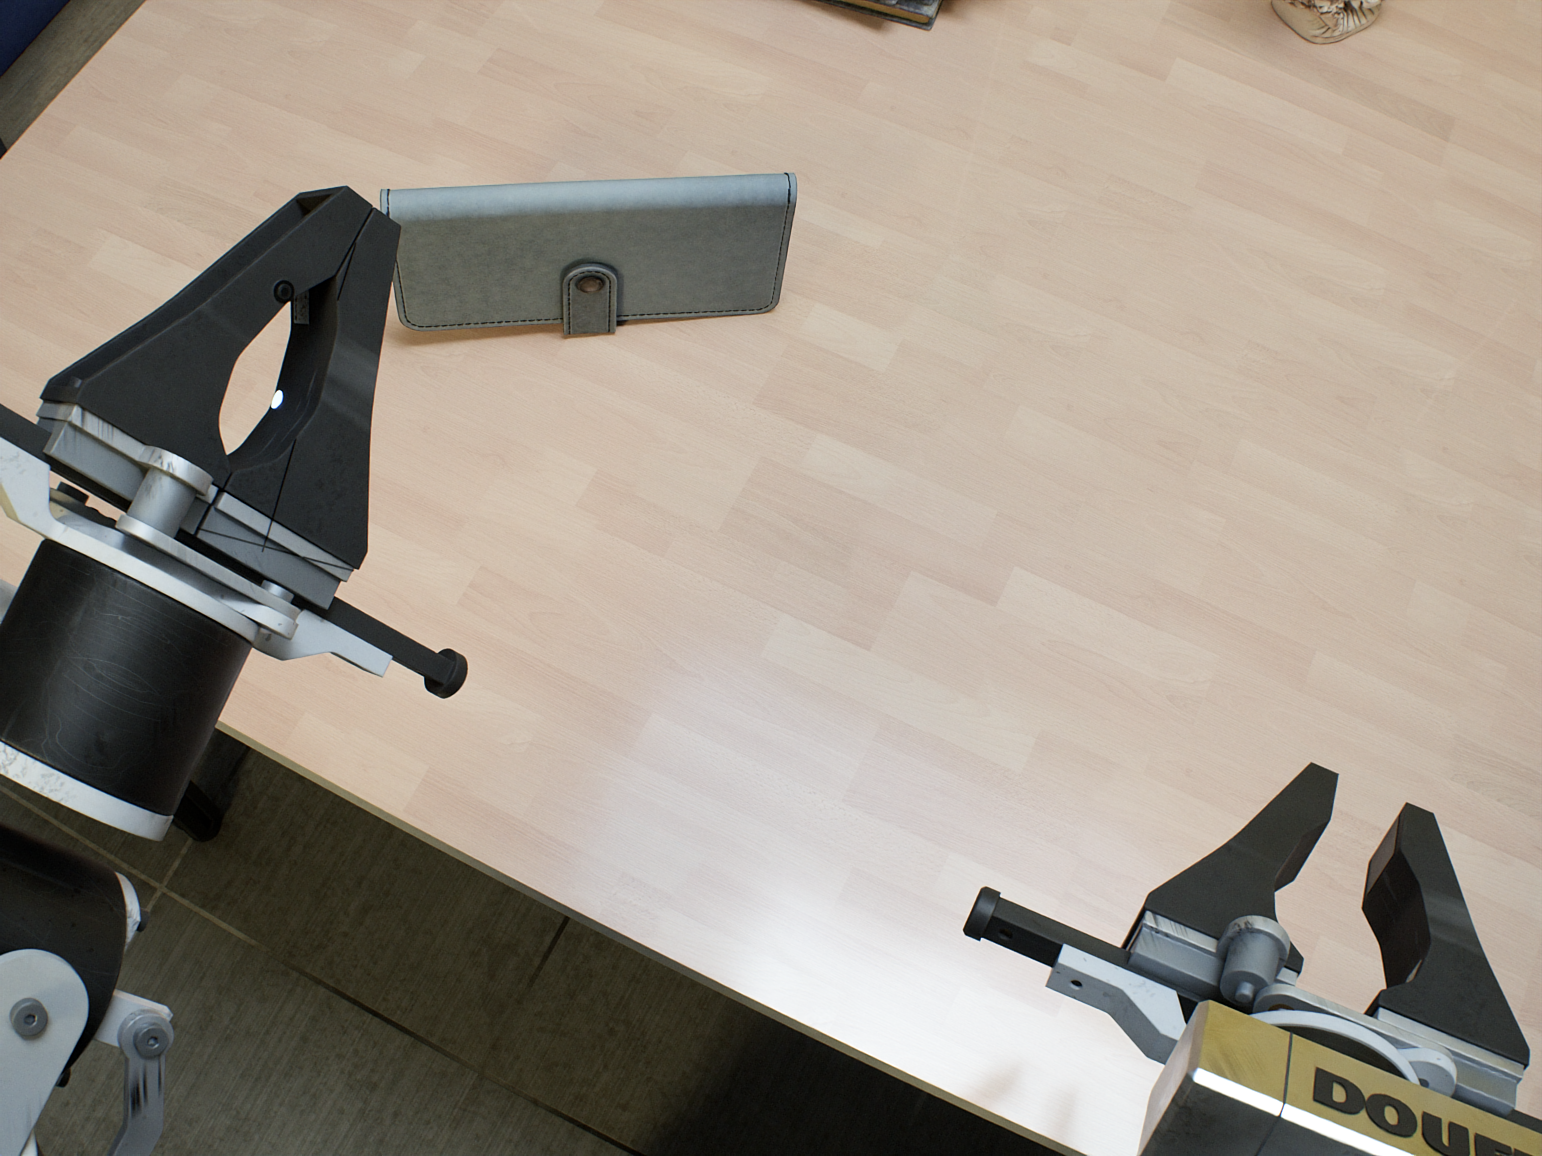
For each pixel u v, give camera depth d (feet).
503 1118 4.213
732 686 2.322
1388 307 2.663
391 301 2.619
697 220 2.374
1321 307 2.658
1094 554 2.431
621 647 2.346
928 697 2.320
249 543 1.175
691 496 2.462
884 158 2.778
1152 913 1.196
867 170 2.764
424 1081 4.252
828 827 2.229
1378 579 2.422
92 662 1.050
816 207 2.723
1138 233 2.717
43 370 2.550
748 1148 4.195
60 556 1.073
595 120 2.806
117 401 1.075
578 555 2.412
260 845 4.543
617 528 2.434
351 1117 4.198
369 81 2.848
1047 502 2.470
